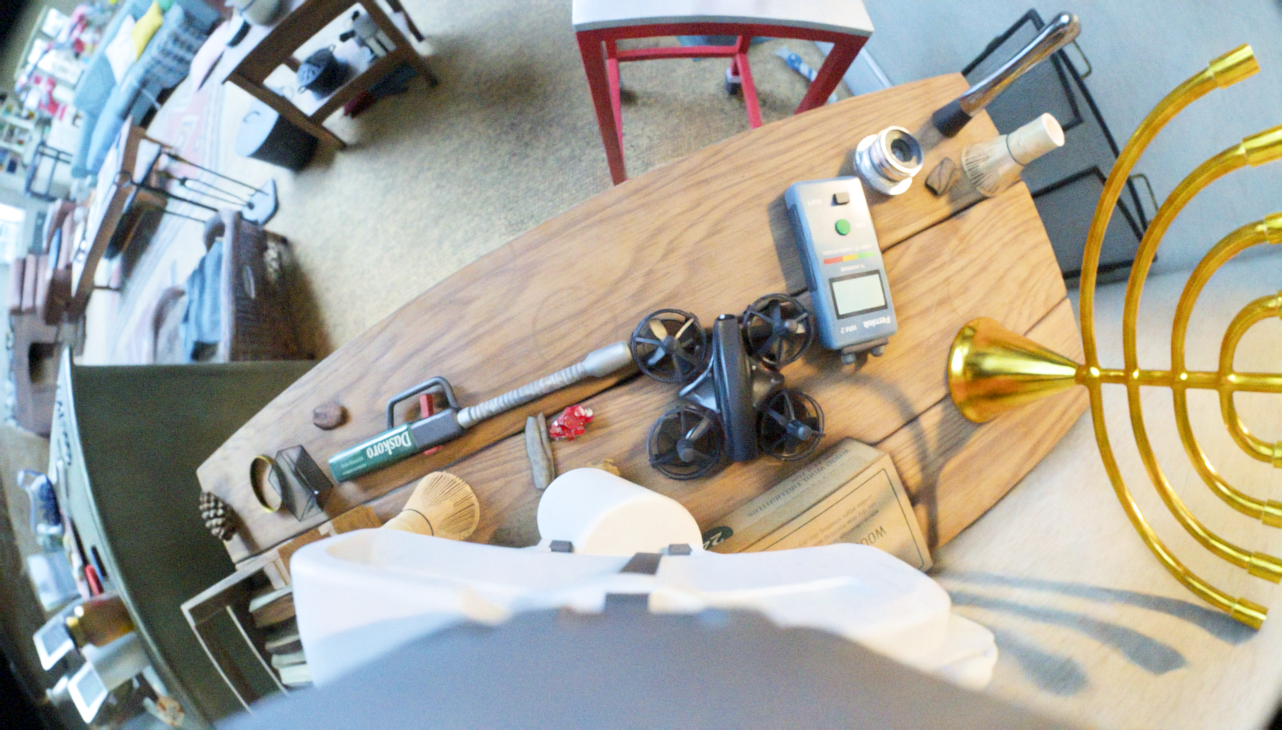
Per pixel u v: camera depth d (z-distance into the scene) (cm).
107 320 111.5
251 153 85.3
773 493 30.2
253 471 31.1
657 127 112.4
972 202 31.8
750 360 29.8
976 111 26.5
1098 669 9.8
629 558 13.2
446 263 111.9
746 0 37.5
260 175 112.6
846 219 29.0
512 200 112.1
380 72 92.7
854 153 31.8
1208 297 22.4
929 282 31.7
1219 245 6.0
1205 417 14.7
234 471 31.4
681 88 112.6
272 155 94.4
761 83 112.6
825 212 29.0
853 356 29.7
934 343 31.6
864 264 28.9
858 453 27.6
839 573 11.1
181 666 17.2
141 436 28.4
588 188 112.2
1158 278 38.4
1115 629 11.0
